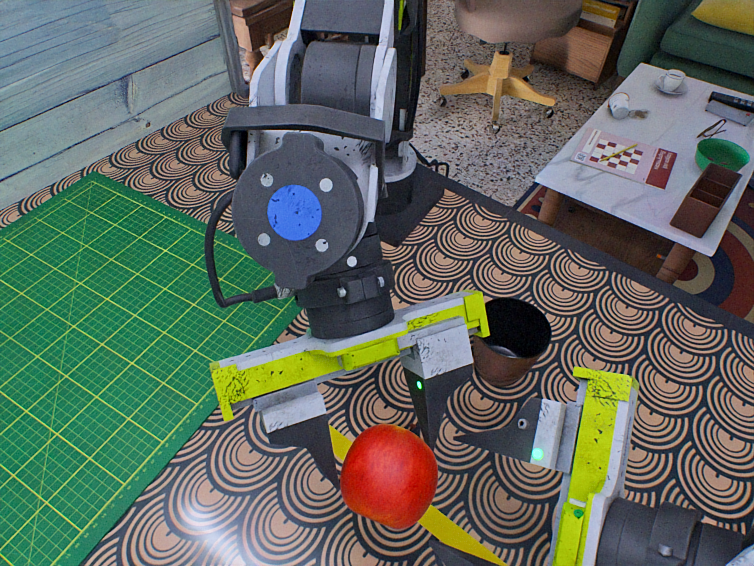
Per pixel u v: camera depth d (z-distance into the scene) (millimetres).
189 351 603
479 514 490
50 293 658
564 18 2134
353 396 570
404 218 739
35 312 638
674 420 555
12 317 632
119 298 654
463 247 724
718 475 517
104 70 785
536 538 477
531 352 573
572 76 2817
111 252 706
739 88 2250
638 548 246
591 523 258
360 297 299
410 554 467
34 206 771
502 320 585
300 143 238
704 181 1371
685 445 537
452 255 713
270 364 314
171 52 856
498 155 2332
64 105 764
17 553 461
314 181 240
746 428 550
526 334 579
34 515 482
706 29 2216
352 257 308
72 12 712
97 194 786
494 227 751
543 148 2371
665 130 1672
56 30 708
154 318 634
